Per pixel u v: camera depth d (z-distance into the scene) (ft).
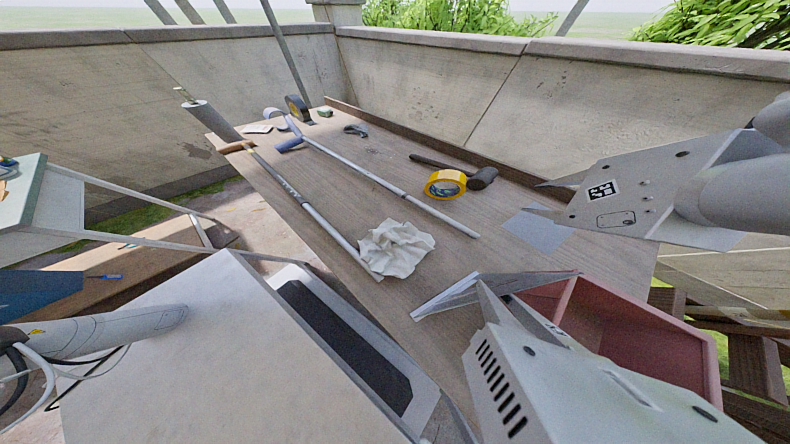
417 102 3.984
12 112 2.492
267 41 3.496
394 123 2.073
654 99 1.940
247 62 3.555
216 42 3.118
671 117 1.952
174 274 3.330
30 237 1.549
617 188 0.533
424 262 1.077
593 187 0.607
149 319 1.127
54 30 2.236
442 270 1.045
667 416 0.248
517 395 0.252
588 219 0.585
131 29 2.533
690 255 2.730
